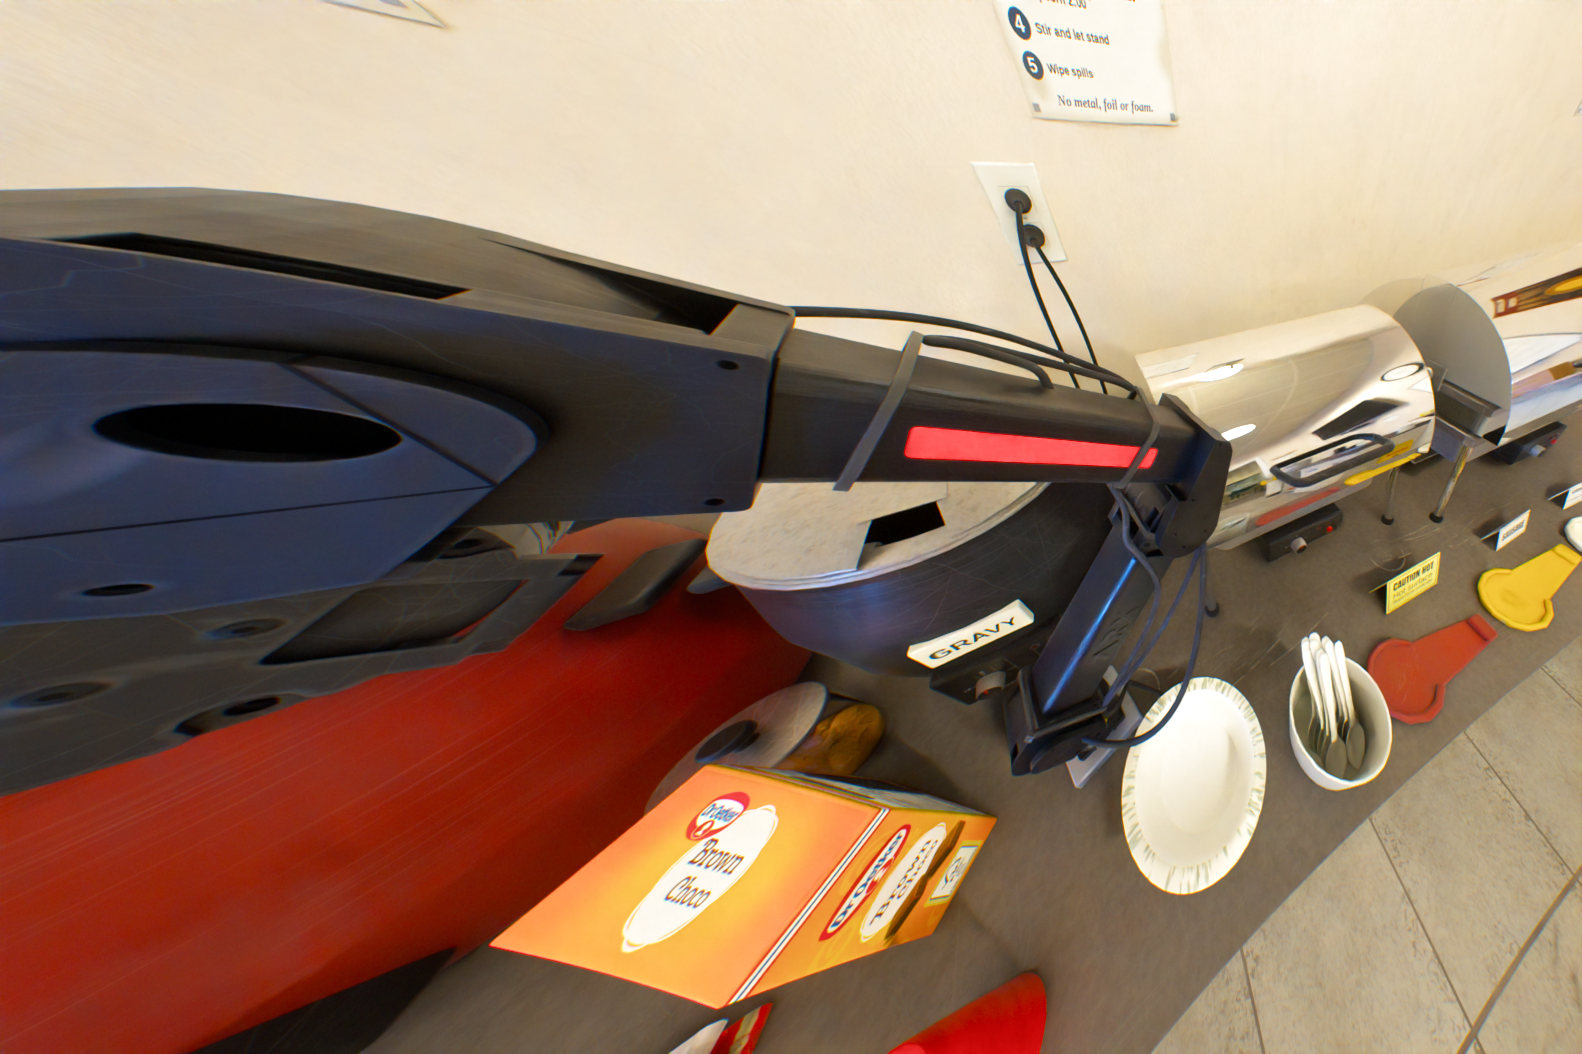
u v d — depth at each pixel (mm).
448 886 333
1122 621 321
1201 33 482
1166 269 621
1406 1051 808
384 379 93
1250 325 765
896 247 466
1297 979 853
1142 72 473
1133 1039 314
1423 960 870
